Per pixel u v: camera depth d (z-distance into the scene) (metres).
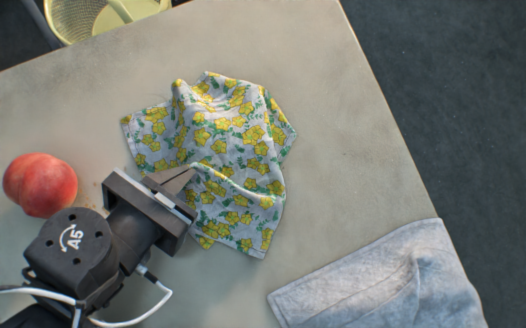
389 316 0.551
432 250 0.574
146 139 0.640
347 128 0.643
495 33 1.479
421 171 1.382
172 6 0.997
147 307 0.593
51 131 0.645
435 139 1.403
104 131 0.645
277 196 0.609
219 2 0.686
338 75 0.660
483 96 1.432
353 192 0.624
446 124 1.413
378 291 0.568
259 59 0.666
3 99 0.657
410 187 0.624
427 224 0.610
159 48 0.671
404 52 1.465
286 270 0.602
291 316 0.582
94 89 0.658
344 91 0.654
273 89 0.656
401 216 0.616
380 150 0.636
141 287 0.599
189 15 0.682
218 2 0.686
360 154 0.635
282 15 0.681
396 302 0.550
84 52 0.671
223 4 0.686
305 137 0.640
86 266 0.364
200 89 0.652
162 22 0.680
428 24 1.487
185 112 0.609
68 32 0.914
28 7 0.921
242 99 0.627
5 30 1.496
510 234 1.339
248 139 0.606
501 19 1.490
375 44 1.472
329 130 0.642
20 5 1.516
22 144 0.642
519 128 1.409
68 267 0.361
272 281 0.600
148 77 0.661
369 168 0.630
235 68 0.663
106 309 0.593
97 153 0.638
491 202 1.360
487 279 1.312
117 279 0.448
